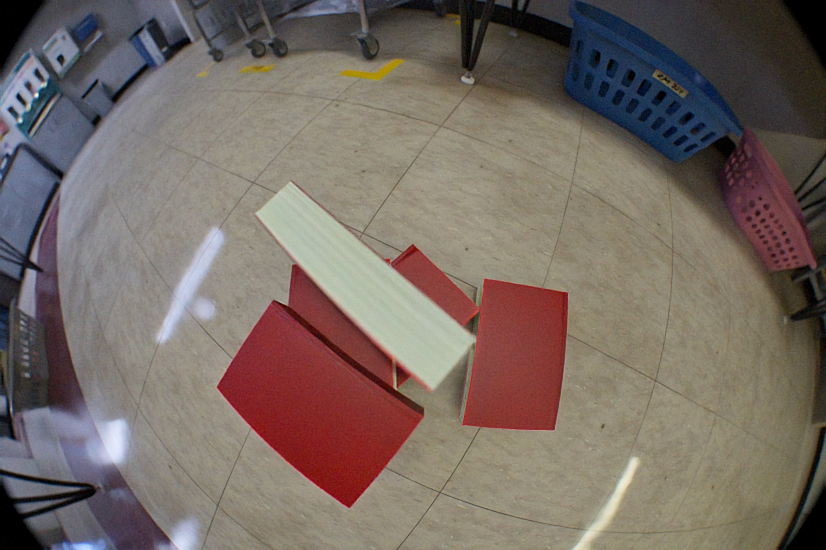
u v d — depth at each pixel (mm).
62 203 708
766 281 351
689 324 348
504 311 336
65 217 618
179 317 391
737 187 379
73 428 252
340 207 449
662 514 213
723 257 391
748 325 320
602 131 518
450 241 420
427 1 787
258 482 296
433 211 439
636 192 452
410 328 163
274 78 649
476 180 459
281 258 422
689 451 256
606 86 606
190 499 264
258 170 496
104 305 405
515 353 317
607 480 274
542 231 422
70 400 288
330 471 201
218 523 253
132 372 348
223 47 931
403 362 156
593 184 457
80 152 1011
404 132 507
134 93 1107
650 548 181
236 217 457
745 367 285
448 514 282
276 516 274
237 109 602
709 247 403
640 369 333
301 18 933
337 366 236
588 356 350
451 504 288
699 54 318
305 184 472
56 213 691
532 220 430
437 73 593
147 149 618
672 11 262
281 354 240
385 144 497
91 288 426
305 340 245
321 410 222
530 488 288
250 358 238
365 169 476
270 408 222
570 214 433
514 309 336
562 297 338
